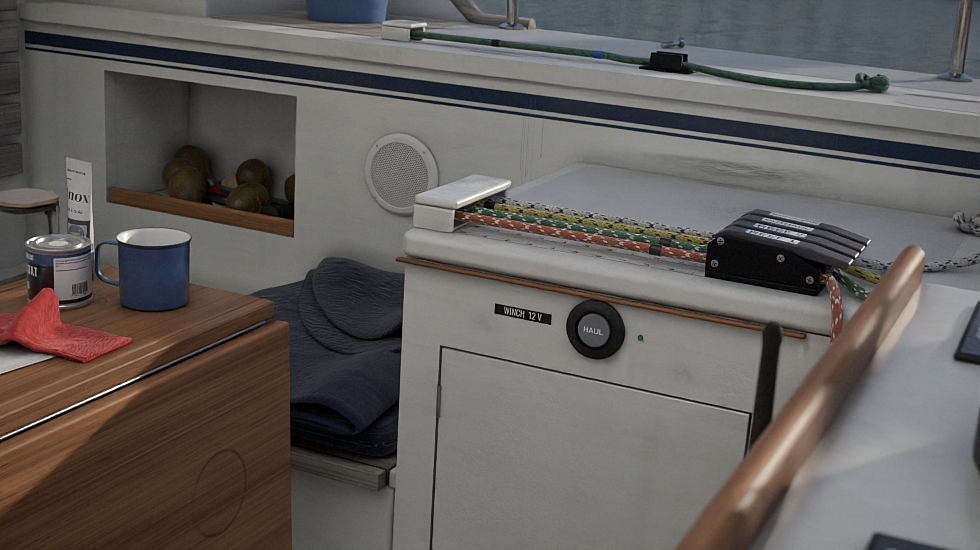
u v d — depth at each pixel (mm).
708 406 1521
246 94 2714
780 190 2014
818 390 537
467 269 1615
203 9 2509
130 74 2599
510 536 1677
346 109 2314
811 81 2116
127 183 2646
